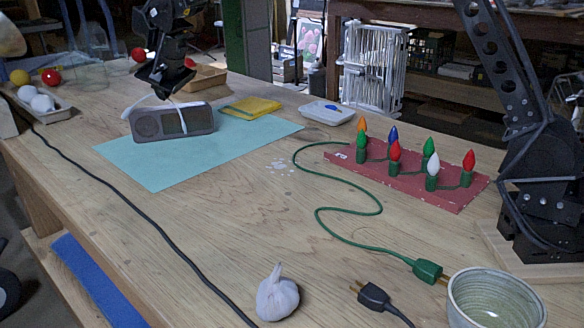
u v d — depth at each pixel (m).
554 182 0.512
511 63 0.508
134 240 0.650
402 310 0.515
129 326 1.190
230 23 3.547
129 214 0.713
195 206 0.731
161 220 0.696
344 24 3.246
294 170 0.839
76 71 1.552
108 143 0.972
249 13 3.438
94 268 1.403
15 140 1.001
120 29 7.170
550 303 0.520
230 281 0.566
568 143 0.501
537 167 0.516
